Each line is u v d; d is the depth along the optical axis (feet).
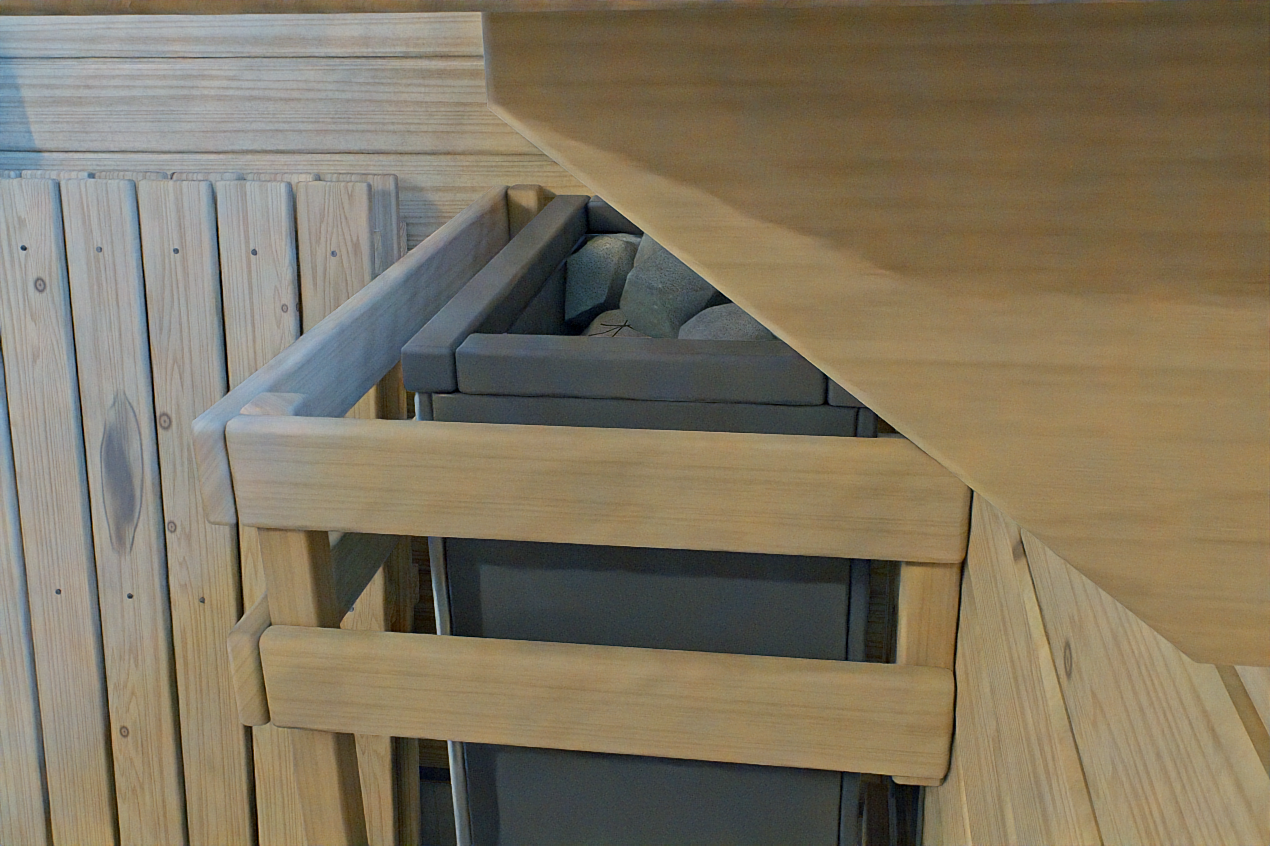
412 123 4.162
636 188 0.524
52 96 4.322
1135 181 0.493
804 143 0.507
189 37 4.169
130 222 4.174
